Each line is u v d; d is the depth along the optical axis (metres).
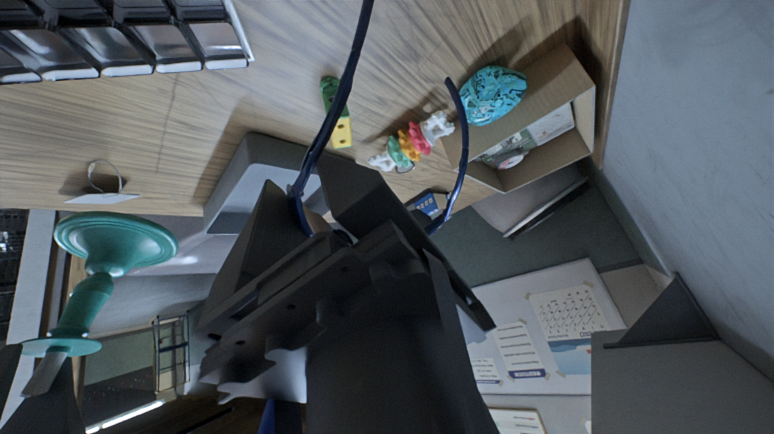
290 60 0.262
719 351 0.481
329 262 0.065
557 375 1.307
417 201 0.777
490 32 0.300
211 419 3.405
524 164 0.674
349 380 0.067
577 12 0.309
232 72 0.256
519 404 1.422
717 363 0.448
